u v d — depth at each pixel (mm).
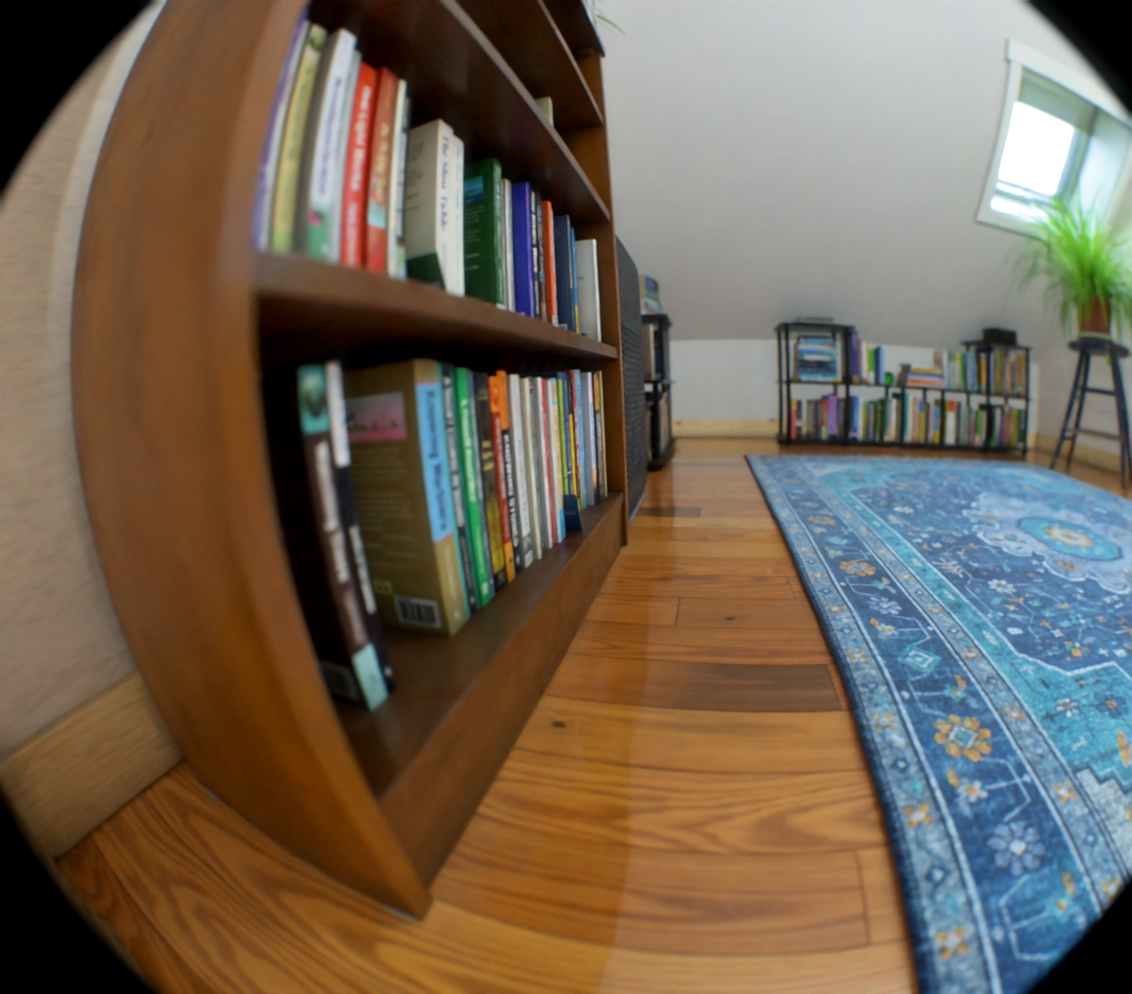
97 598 223
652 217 1745
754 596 624
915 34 663
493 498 427
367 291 182
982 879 137
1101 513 723
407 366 304
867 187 1354
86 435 161
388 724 244
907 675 379
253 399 125
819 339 1966
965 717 296
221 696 160
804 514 964
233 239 104
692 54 1031
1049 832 139
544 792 310
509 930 186
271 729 150
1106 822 106
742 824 261
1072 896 76
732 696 414
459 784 266
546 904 208
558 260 630
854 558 700
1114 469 1195
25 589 147
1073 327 1407
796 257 1789
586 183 553
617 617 597
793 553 748
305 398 209
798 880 202
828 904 177
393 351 379
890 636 457
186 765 265
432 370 323
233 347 114
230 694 155
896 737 299
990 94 718
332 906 180
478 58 249
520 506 481
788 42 896
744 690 421
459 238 379
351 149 218
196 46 79
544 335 417
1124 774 130
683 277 2034
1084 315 1011
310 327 206
